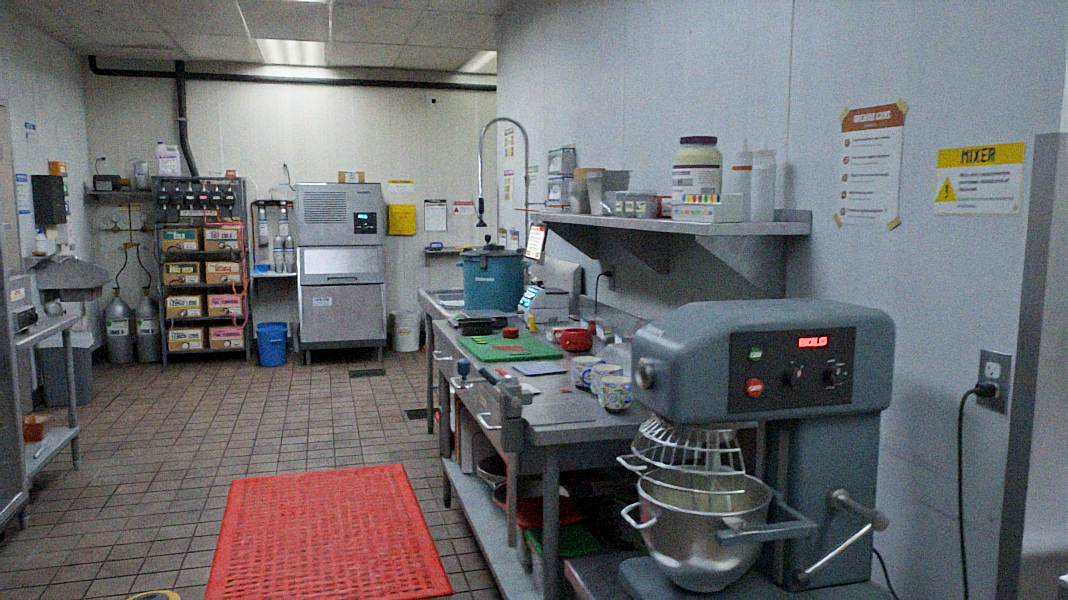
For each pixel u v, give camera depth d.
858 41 1.856
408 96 7.602
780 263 2.182
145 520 3.578
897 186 1.745
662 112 2.922
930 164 1.651
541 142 4.517
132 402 5.663
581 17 3.769
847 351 1.540
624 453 2.217
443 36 6.031
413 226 7.725
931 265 1.658
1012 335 1.468
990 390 1.494
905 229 1.728
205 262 7.312
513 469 2.016
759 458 1.708
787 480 1.624
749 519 1.518
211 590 2.913
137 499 3.827
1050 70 1.374
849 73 1.891
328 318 6.895
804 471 1.592
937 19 1.619
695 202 2.148
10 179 5.197
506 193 5.402
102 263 7.083
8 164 5.183
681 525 1.521
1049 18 1.372
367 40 6.185
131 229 7.064
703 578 1.548
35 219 5.595
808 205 2.068
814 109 2.029
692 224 2.064
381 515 3.608
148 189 6.984
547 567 1.985
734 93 2.414
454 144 7.780
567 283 3.933
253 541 3.332
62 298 5.689
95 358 6.913
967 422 1.578
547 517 1.967
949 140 1.599
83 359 5.543
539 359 2.747
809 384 1.526
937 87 1.625
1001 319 1.491
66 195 6.070
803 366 1.517
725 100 2.469
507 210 5.395
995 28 1.482
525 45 4.787
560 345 2.924
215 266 6.926
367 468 4.240
